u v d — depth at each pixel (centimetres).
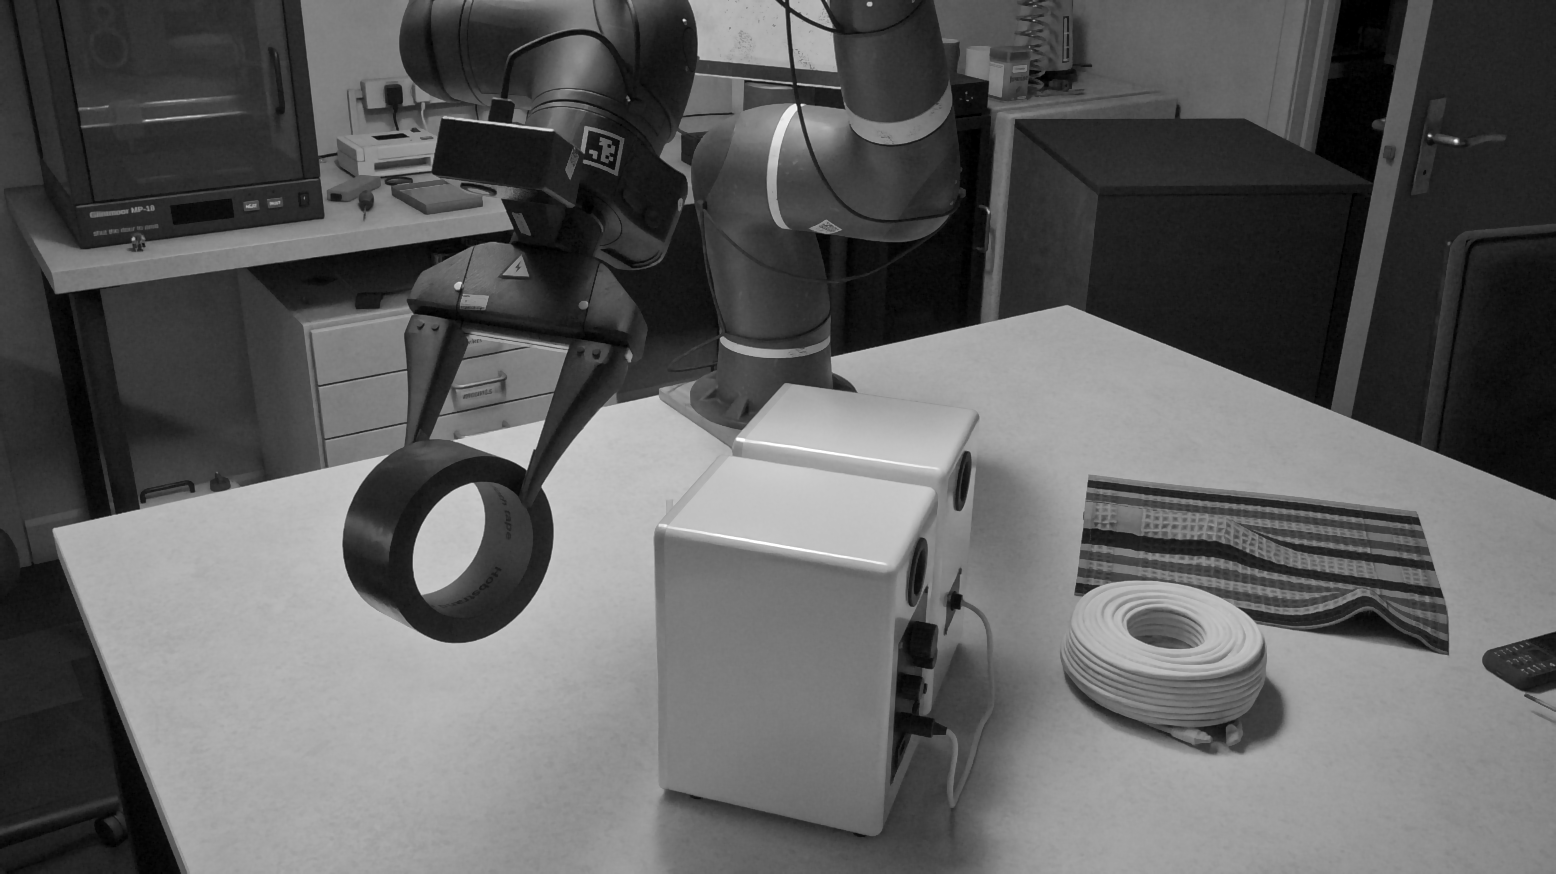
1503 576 143.1
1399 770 113.6
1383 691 123.8
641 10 86.5
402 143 281.1
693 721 104.5
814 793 103.5
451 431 276.8
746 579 98.2
